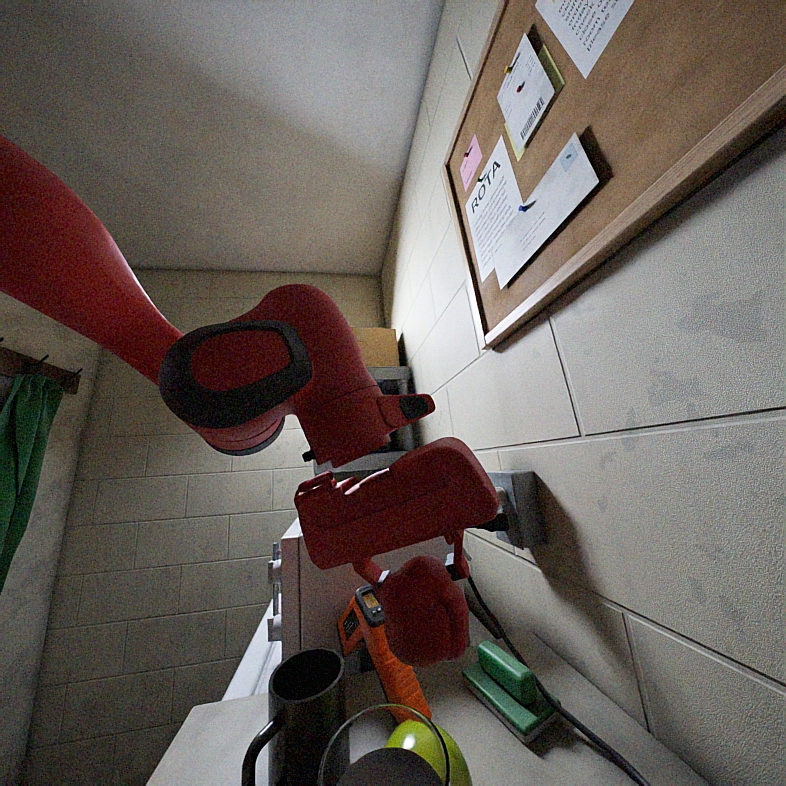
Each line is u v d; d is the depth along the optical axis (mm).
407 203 1091
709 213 205
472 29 539
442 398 804
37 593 957
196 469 1251
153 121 854
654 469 254
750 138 173
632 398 274
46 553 1002
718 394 206
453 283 701
